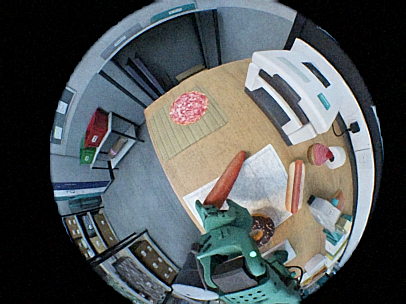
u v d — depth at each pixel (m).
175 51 0.591
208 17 0.238
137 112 1.041
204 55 0.803
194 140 0.231
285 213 0.196
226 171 0.193
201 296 0.290
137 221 1.149
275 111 0.151
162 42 0.412
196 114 0.235
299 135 0.148
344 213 0.144
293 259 0.164
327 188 0.184
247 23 0.180
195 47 0.643
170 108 0.244
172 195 1.137
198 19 0.284
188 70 0.879
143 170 1.209
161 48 0.473
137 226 1.141
